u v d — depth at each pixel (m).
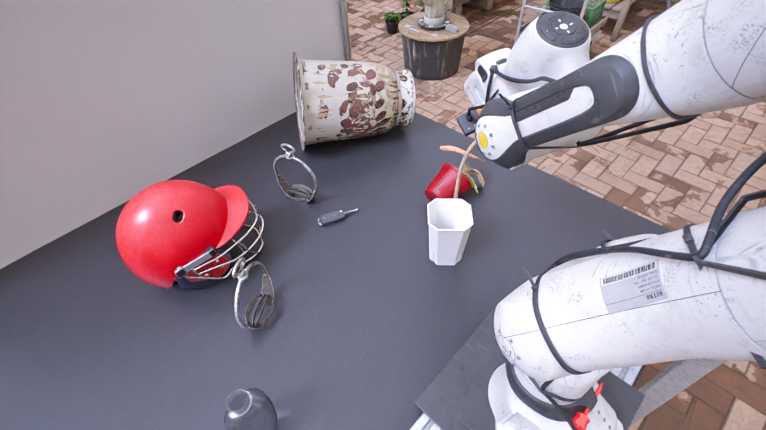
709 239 0.272
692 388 1.609
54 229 1.083
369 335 0.856
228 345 0.856
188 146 1.246
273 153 1.317
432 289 0.928
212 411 0.765
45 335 0.894
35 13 0.844
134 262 0.831
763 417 1.525
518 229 1.040
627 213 1.060
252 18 1.191
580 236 1.014
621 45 0.364
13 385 0.819
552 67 0.528
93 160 1.068
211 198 0.879
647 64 0.342
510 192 1.136
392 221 1.081
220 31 1.142
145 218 0.800
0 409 0.787
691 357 0.329
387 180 1.197
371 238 1.044
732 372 1.645
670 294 0.306
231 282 0.969
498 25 4.147
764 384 1.606
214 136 1.294
